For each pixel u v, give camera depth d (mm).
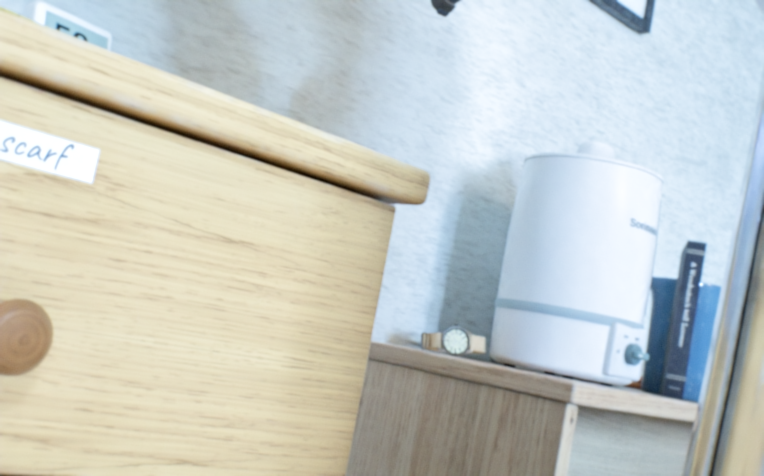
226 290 533
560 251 1156
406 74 1250
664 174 1712
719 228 1866
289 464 571
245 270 541
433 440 1095
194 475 525
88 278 475
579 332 1138
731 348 417
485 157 1368
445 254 1320
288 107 1118
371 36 1203
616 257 1151
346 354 598
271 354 557
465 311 1356
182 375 516
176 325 512
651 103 1670
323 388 586
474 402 1066
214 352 529
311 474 583
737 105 1891
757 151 426
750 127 1935
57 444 468
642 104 1650
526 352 1155
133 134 488
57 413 468
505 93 1392
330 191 582
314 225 574
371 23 1202
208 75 1040
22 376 455
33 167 452
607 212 1155
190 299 517
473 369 1072
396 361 1155
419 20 1261
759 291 398
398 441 1131
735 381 397
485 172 1370
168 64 1005
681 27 1727
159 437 508
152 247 499
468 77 1334
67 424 472
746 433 385
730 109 1872
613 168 1164
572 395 978
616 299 1150
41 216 457
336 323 591
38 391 460
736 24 1871
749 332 397
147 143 494
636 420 1638
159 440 508
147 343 500
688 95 1756
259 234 547
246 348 544
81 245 472
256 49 1082
